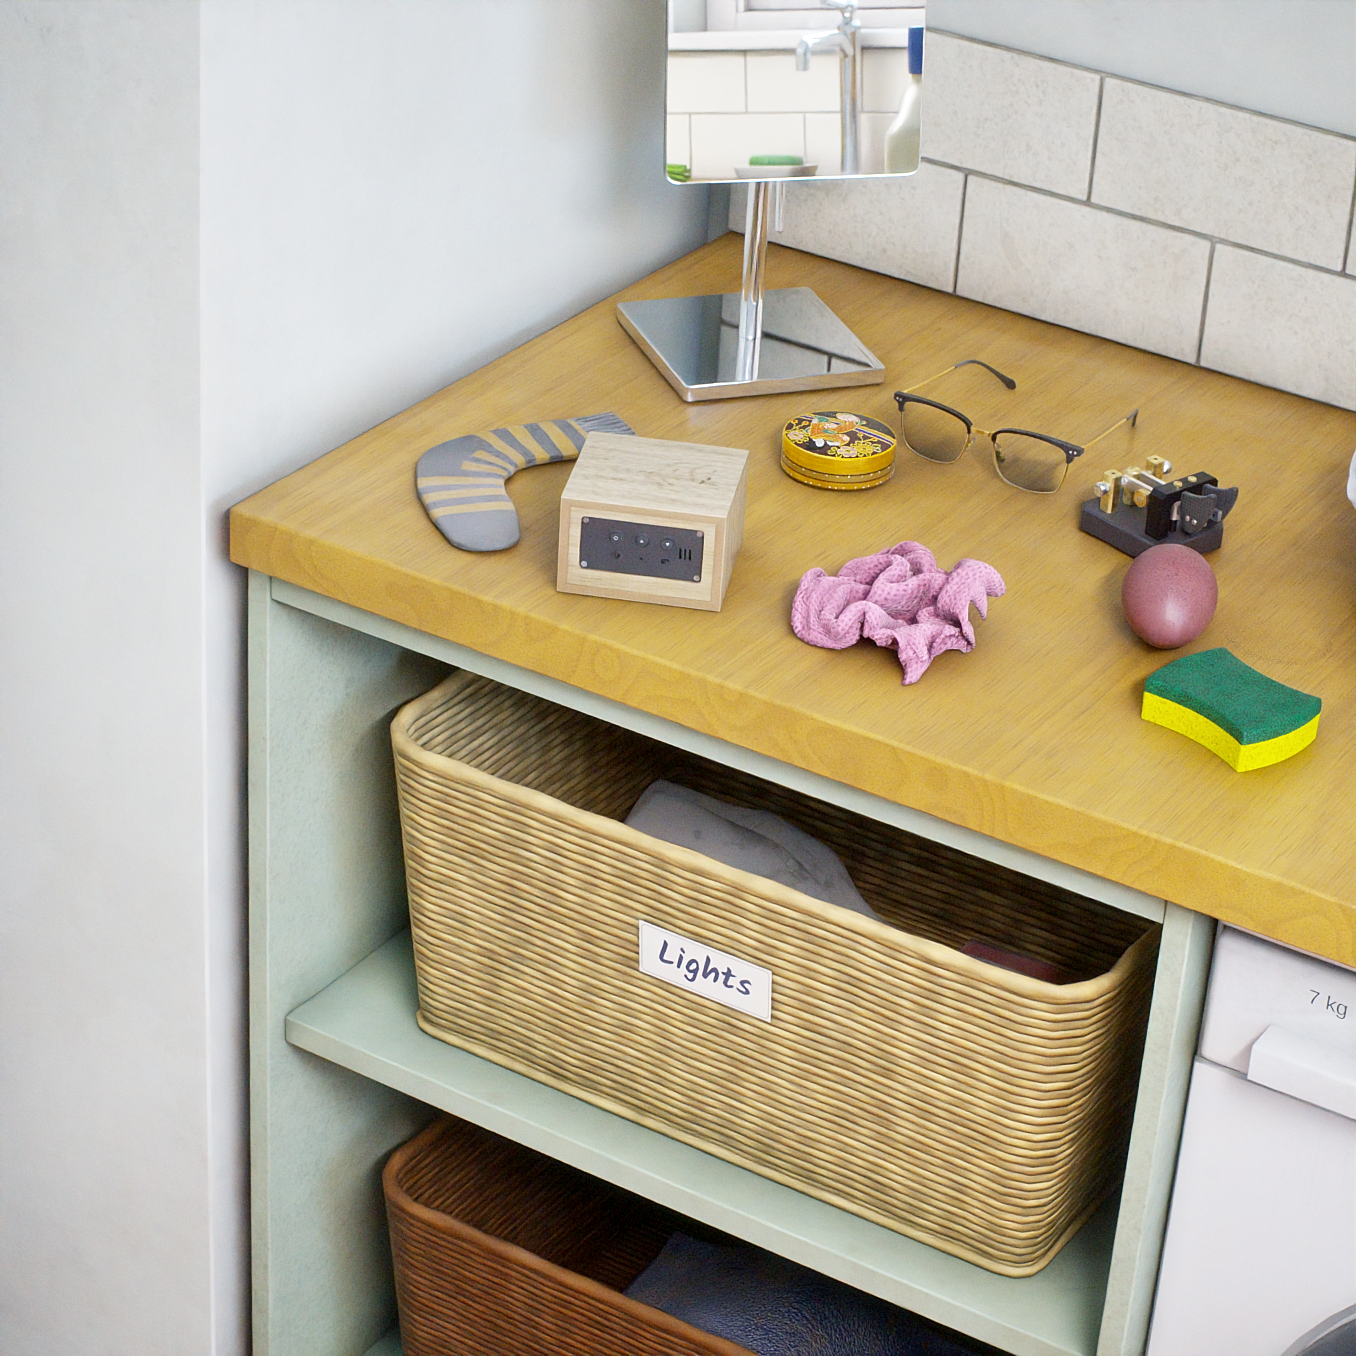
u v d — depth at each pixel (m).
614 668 2.155
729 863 2.538
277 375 2.319
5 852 2.538
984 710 2.100
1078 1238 2.323
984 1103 2.218
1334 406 2.514
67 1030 2.578
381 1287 2.749
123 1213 2.627
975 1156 2.246
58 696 2.441
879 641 2.126
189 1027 2.502
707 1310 2.685
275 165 2.244
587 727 2.601
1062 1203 2.271
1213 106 2.469
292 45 2.219
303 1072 2.546
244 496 2.329
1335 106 2.427
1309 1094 2.019
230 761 2.412
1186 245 2.523
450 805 2.360
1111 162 2.531
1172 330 2.557
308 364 2.346
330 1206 2.640
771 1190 2.353
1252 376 2.536
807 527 2.299
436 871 2.401
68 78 2.212
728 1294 2.718
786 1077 2.307
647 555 2.181
